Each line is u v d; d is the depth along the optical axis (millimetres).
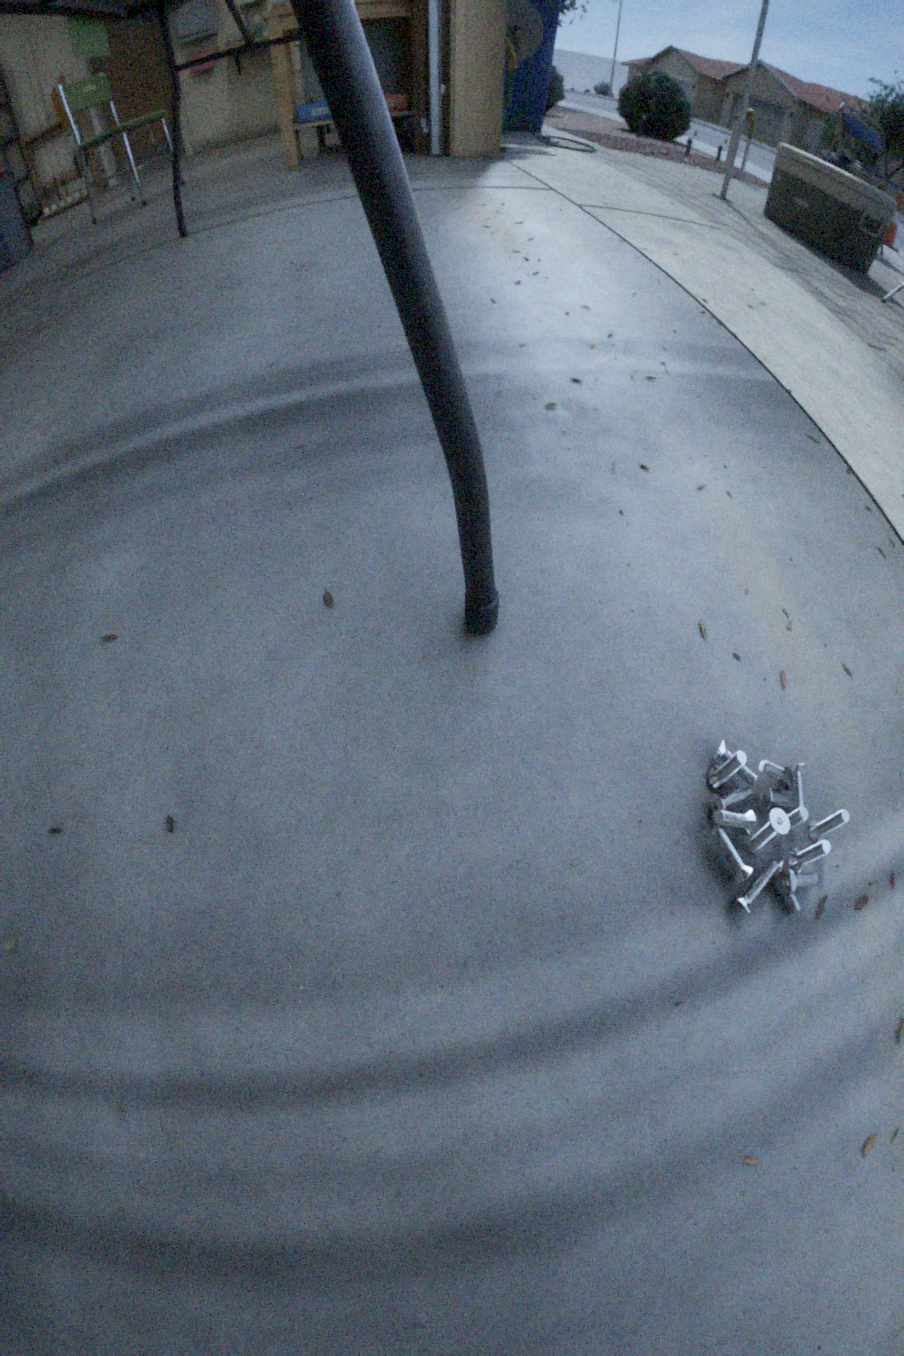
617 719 388
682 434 580
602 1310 191
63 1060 244
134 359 704
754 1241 203
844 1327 150
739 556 480
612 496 511
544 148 1973
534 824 349
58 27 1464
